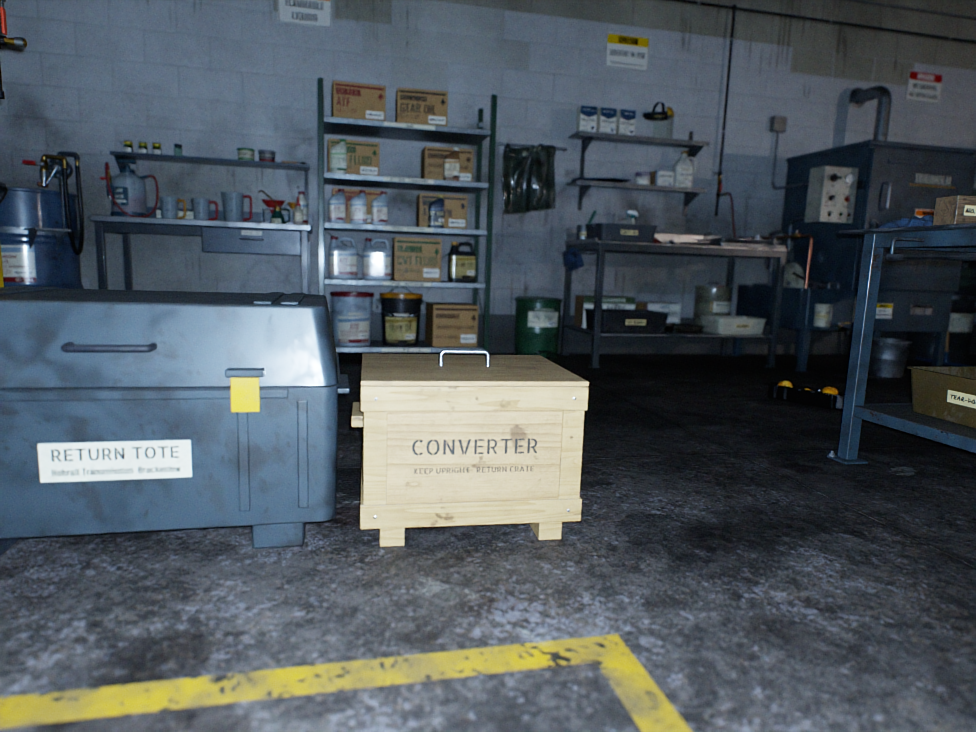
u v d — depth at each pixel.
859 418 2.468
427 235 4.962
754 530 1.795
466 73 4.838
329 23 4.570
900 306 4.928
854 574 1.550
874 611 1.381
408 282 4.533
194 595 1.348
